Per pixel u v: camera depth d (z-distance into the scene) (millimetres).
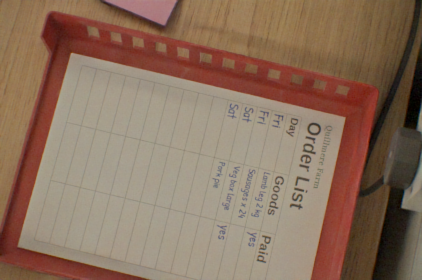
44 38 1131
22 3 1198
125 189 1147
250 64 1186
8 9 1197
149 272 1128
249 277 1128
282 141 1160
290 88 1172
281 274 1129
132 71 1175
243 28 1194
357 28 1196
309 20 1197
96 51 1183
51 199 1144
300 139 1161
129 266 1130
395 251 1231
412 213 1171
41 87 1165
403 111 1176
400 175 964
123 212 1142
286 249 1135
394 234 1271
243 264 1131
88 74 1174
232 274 1129
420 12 1200
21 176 1152
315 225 1141
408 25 1197
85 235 1136
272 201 1146
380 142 1168
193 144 1158
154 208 1143
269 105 1168
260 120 1165
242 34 1193
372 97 1131
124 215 1141
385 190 1157
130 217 1141
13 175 1157
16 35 1190
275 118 1165
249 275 1129
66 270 1131
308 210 1144
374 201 1154
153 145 1158
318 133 1162
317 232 1139
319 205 1145
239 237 1137
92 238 1135
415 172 961
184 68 1180
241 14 1198
